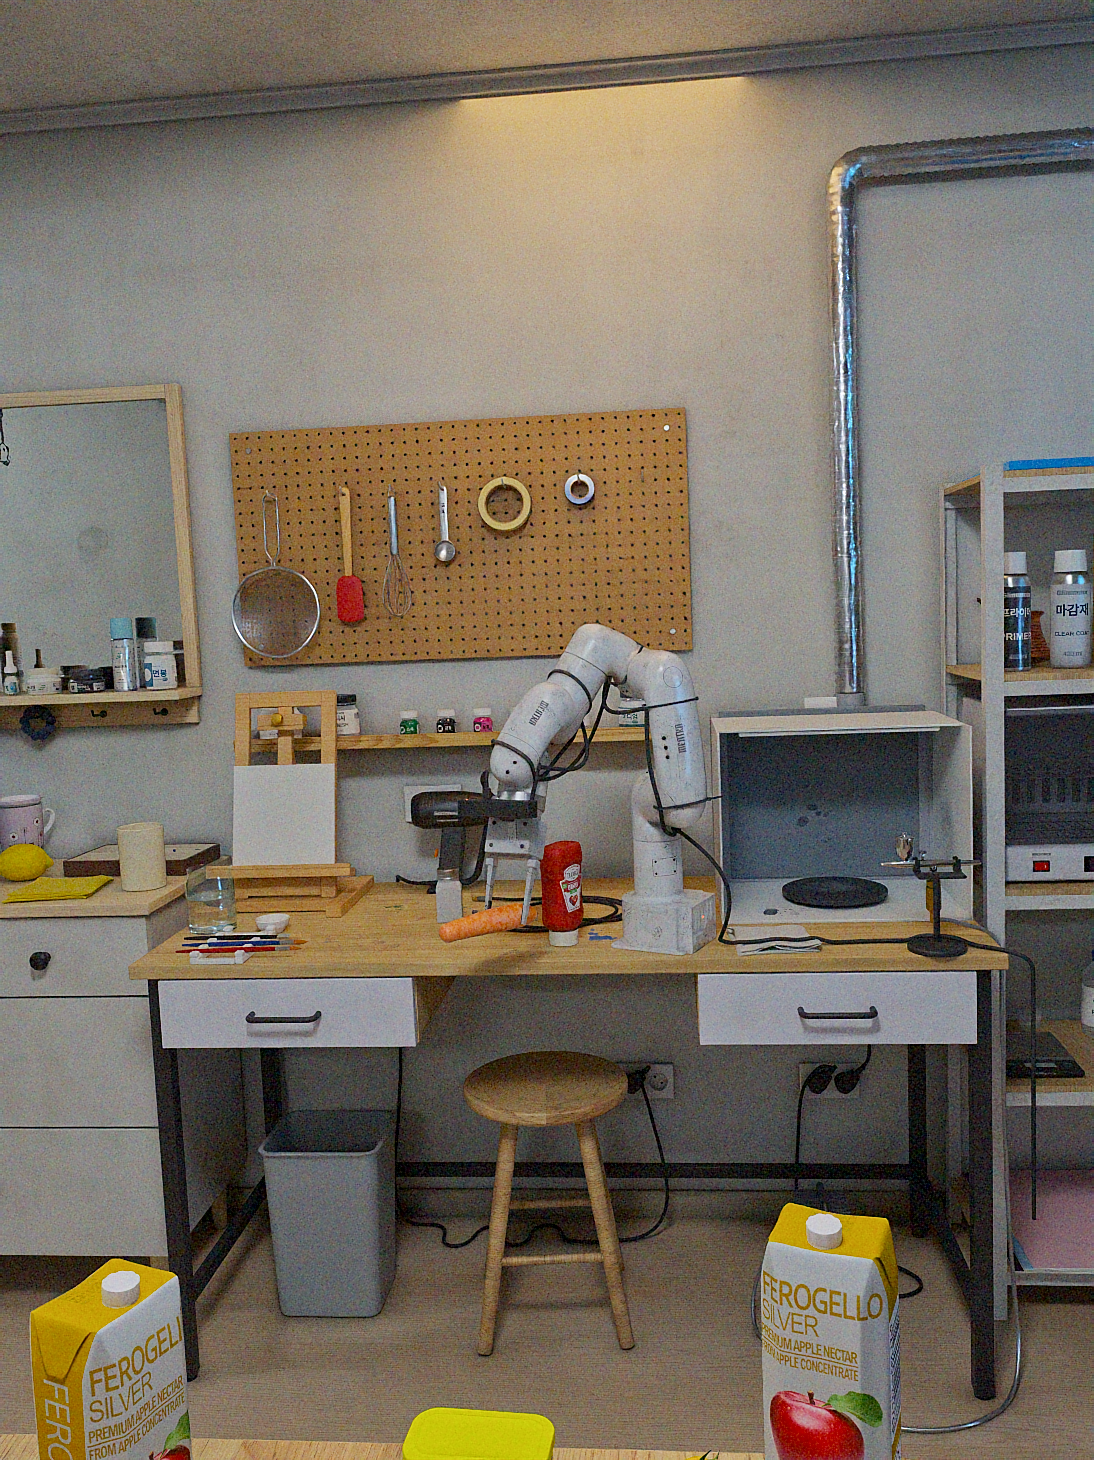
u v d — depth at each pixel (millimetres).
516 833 1862
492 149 2403
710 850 2506
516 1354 2138
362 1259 2248
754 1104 2552
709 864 2509
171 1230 2071
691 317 2400
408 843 2565
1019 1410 1941
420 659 2522
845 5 2164
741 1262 2403
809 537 2422
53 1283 2433
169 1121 2051
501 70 2359
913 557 2407
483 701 2519
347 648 2516
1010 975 2474
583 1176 2526
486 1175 2546
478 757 2532
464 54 2291
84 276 2506
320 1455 846
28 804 2496
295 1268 2263
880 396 2381
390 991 1966
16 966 2229
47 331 2526
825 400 2392
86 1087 2240
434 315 2447
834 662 2443
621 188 2387
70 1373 674
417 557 2483
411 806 2415
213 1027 2002
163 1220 2253
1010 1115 2503
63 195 2493
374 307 2457
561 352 2431
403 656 2507
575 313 2420
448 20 2157
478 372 2450
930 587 2410
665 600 2444
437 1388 2054
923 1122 2441
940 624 2399
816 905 2184
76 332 2520
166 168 2468
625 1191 2590
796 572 2431
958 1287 2288
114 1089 2235
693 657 2468
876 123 2331
